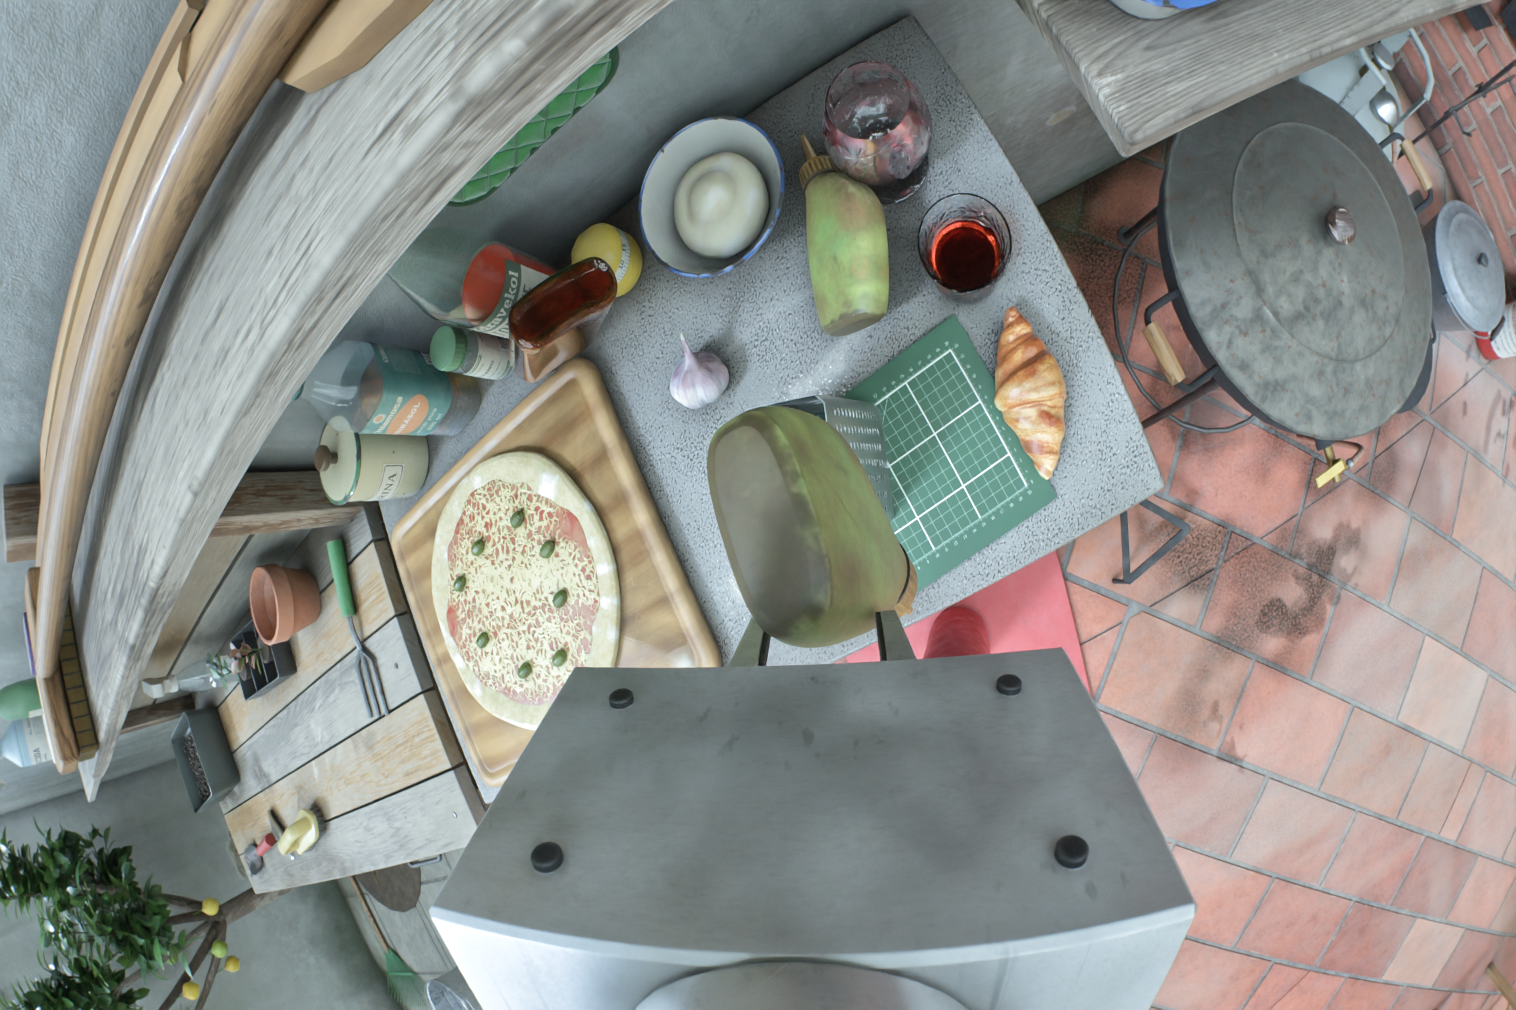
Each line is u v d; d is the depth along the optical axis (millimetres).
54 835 1117
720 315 619
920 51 534
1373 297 501
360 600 850
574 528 648
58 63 133
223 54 93
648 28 444
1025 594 1324
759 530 206
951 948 79
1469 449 886
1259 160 547
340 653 882
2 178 143
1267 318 572
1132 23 269
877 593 240
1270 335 575
